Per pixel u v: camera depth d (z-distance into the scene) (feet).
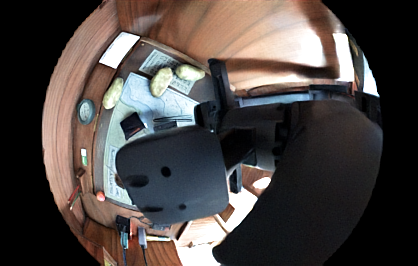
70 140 0.417
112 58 0.619
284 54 0.537
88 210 0.506
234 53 0.804
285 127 0.186
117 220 0.751
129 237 0.786
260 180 3.530
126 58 0.725
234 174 0.426
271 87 4.244
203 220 5.412
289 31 0.318
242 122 0.250
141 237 0.840
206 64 1.150
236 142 0.251
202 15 0.446
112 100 0.674
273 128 0.186
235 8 0.324
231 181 0.435
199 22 0.527
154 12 0.382
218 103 0.347
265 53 0.639
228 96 0.347
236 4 0.286
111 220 0.771
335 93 0.312
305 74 0.574
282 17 0.244
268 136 0.193
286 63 0.611
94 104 0.626
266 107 0.225
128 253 0.482
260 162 0.224
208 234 6.033
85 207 0.476
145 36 0.734
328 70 0.345
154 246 1.002
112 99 0.670
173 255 0.974
